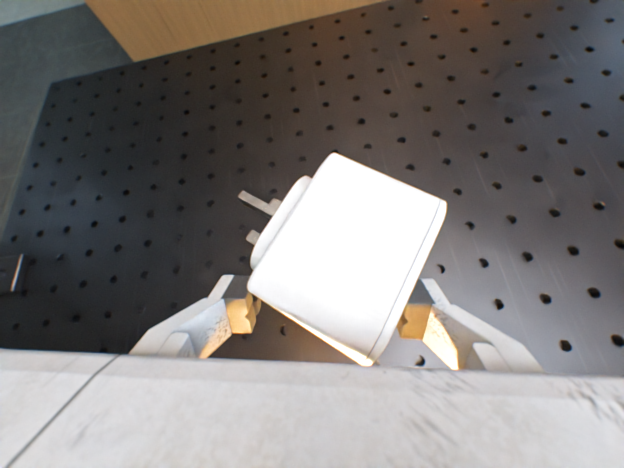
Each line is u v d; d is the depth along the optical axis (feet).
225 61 1.573
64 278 1.235
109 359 0.189
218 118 1.427
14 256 1.274
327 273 0.279
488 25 1.356
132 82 1.640
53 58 6.606
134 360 0.188
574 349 0.849
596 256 0.929
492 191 1.063
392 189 0.311
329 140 1.268
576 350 0.848
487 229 1.016
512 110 1.171
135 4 2.150
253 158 1.301
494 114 1.178
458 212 1.056
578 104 1.133
